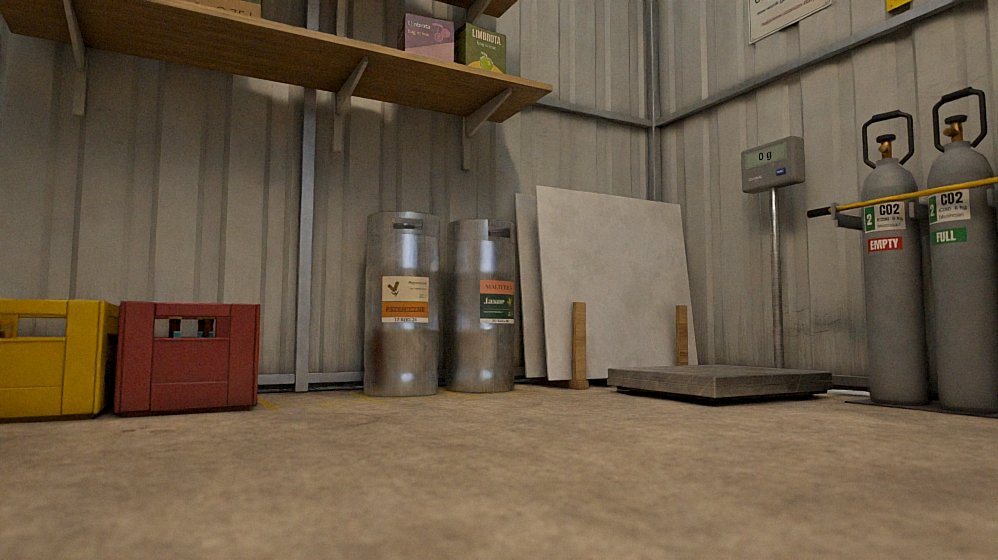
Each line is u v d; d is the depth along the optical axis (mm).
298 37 1708
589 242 2324
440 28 2130
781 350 2097
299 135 2087
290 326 2028
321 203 2106
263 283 2007
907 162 1881
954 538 597
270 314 2016
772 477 847
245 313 1545
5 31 1731
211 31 1675
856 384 1940
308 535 601
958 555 552
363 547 568
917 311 1665
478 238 2056
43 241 1732
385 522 643
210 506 700
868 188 1744
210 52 1801
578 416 1455
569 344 2192
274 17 2090
